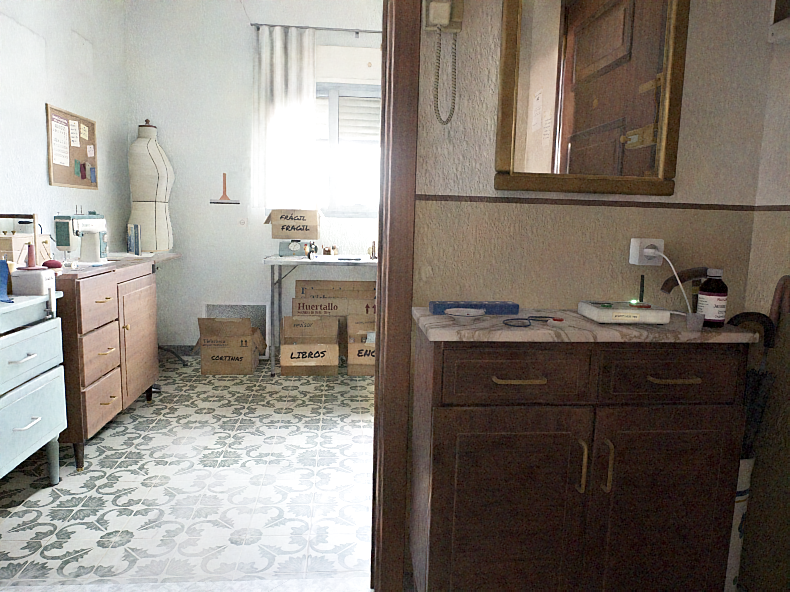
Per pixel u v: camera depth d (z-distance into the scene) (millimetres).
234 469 2309
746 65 1435
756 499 1469
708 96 1437
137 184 3531
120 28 3672
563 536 1224
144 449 2474
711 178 1468
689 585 1266
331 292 4091
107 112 3497
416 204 1407
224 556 1721
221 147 3912
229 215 3981
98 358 2310
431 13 1298
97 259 2793
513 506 1198
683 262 1493
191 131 3879
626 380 1200
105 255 2854
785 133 1389
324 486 2187
